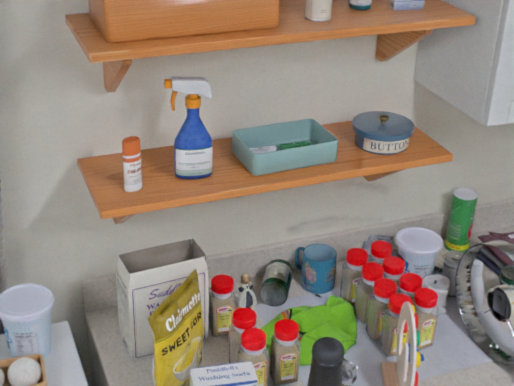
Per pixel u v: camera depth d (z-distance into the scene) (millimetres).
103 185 1725
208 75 1864
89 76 1759
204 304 1875
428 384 1825
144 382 1801
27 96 1727
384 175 2054
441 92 1973
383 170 1855
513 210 2416
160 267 1778
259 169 1774
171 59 1812
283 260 2116
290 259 2179
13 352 1738
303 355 1849
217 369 1573
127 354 1881
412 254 2063
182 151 1724
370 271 1951
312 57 1944
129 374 1822
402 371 1766
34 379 1652
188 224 2031
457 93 1912
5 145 1759
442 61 1950
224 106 1916
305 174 1799
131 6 1503
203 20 1568
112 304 2029
